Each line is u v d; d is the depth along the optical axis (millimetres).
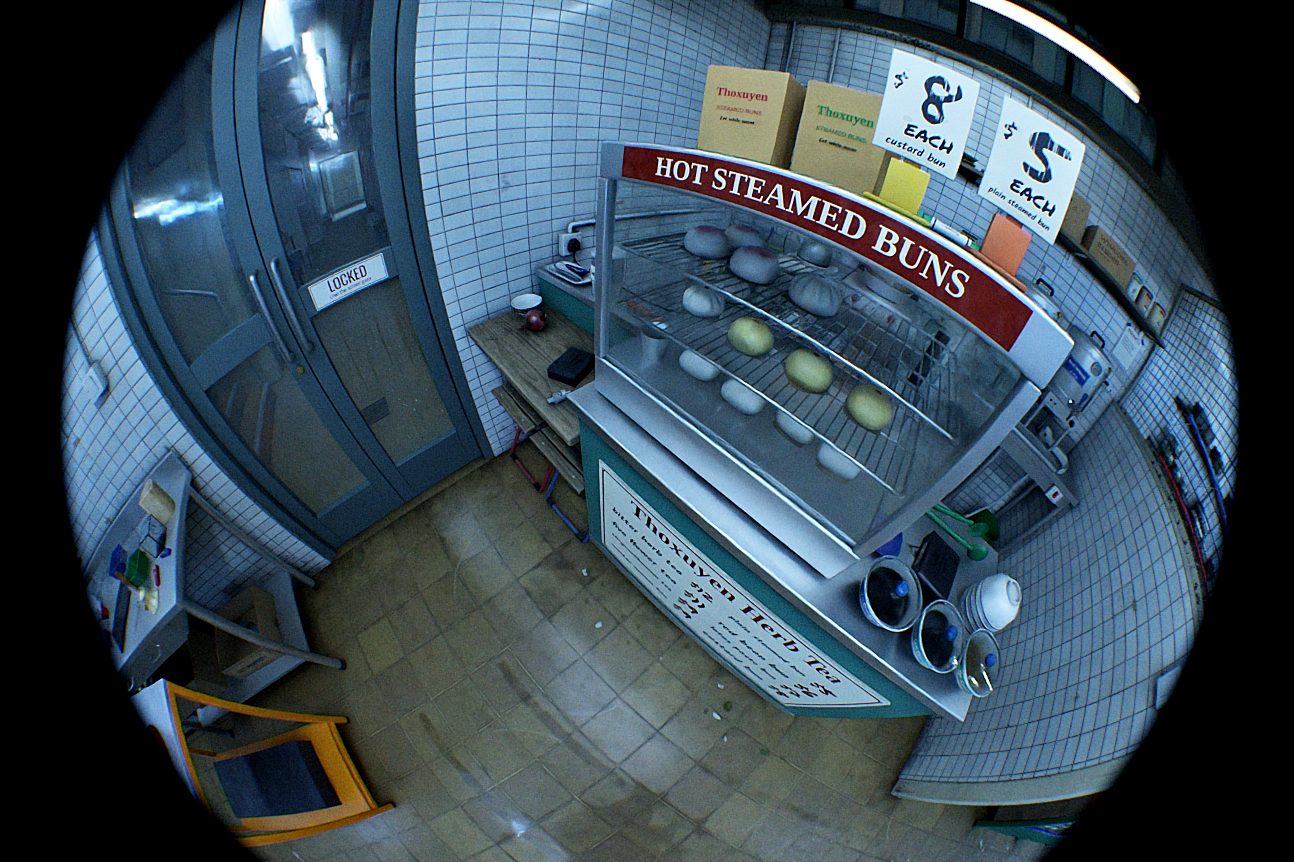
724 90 326
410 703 729
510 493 1444
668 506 633
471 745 687
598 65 706
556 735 785
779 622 536
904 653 349
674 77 901
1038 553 762
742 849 465
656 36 708
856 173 300
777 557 473
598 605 1156
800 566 463
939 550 441
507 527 1328
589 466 839
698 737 824
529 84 635
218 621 237
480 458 1551
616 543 994
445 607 1036
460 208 786
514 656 967
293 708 466
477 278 986
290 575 811
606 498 847
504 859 359
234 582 532
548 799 597
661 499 640
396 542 1168
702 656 1048
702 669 1012
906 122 155
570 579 1214
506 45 488
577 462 1089
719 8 688
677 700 924
